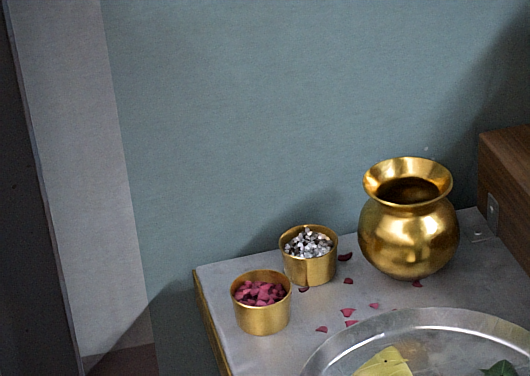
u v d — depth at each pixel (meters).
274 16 1.098
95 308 1.216
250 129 1.153
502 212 1.168
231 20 1.089
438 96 1.188
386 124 1.190
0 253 1.145
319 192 1.212
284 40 1.113
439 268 1.122
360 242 1.133
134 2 1.056
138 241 1.187
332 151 1.190
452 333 1.076
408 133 1.202
